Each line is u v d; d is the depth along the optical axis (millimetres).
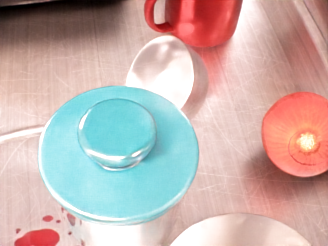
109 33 481
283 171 399
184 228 364
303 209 378
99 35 479
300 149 336
